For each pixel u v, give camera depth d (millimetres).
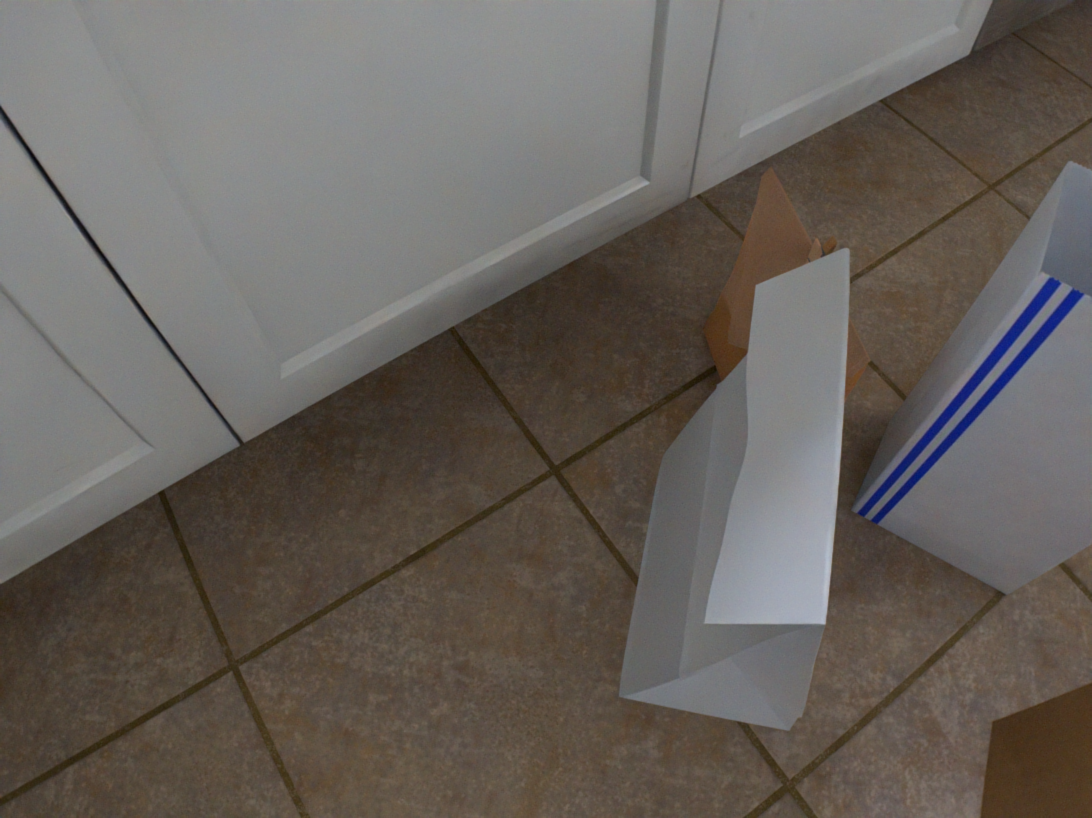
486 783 563
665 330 776
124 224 392
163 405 509
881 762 555
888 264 813
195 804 555
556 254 654
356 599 643
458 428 726
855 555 646
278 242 478
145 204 391
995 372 449
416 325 614
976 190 870
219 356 509
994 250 820
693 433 618
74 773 566
